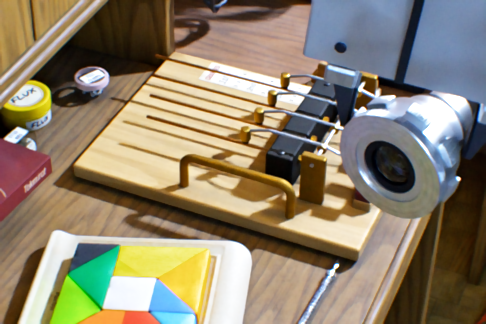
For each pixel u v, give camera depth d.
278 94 1.172
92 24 1.324
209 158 1.096
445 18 0.569
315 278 1.058
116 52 1.334
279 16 1.450
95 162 1.154
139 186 1.130
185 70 1.283
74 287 1.009
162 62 1.315
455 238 2.114
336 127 1.120
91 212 1.126
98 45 1.339
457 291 2.006
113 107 1.261
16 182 1.058
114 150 1.170
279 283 1.052
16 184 1.056
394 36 0.586
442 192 0.624
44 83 1.296
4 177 1.063
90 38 1.337
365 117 0.628
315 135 1.155
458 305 1.980
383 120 0.620
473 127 0.632
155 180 1.133
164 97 1.195
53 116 1.247
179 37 1.410
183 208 1.122
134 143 1.179
